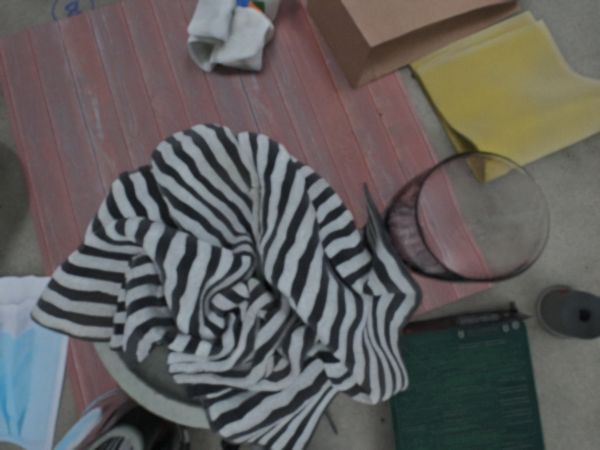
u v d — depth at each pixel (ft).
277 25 1.149
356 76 1.051
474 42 1.128
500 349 0.892
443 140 1.092
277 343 0.708
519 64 1.107
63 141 1.080
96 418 0.712
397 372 0.782
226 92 1.109
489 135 1.006
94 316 0.719
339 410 0.960
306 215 0.694
